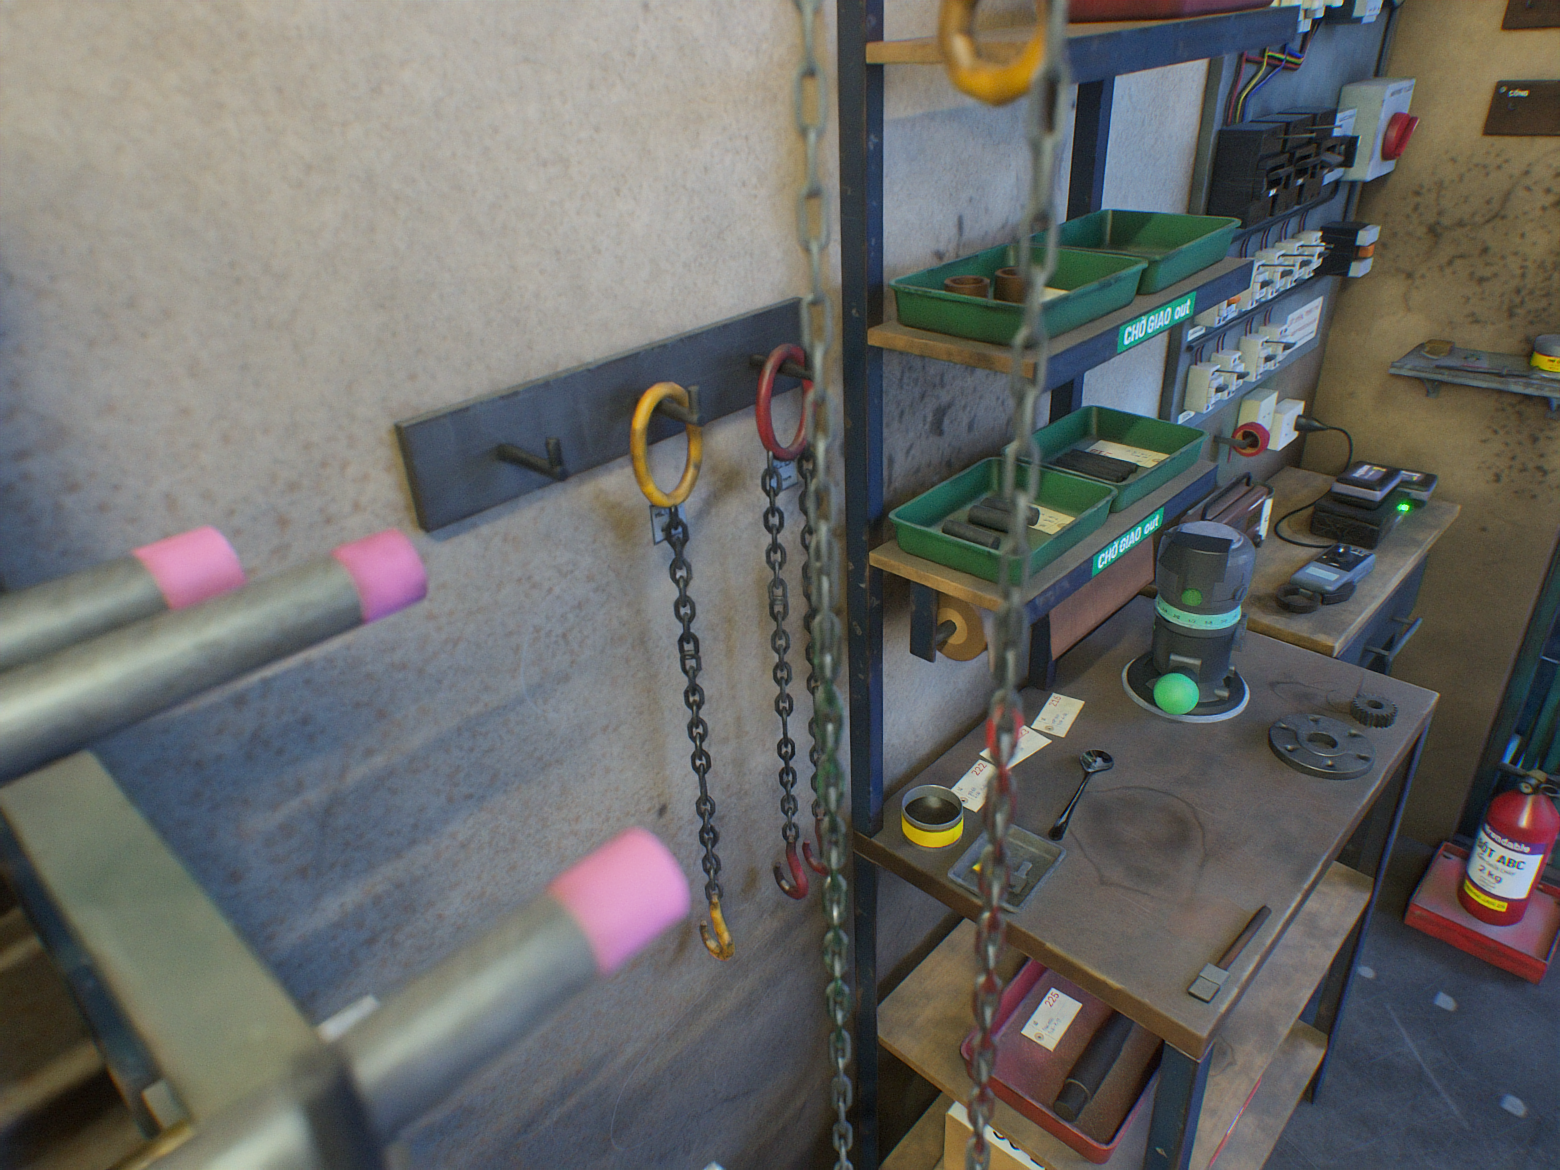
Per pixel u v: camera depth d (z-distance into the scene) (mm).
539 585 840
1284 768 1334
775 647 1013
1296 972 1485
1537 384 1753
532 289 753
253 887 738
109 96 544
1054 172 1202
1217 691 1431
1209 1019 1022
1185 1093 1050
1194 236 1126
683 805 1061
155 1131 642
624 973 1074
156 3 547
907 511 1069
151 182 568
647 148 789
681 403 831
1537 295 1849
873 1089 1479
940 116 1025
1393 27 1828
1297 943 1528
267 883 745
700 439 856
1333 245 1817
